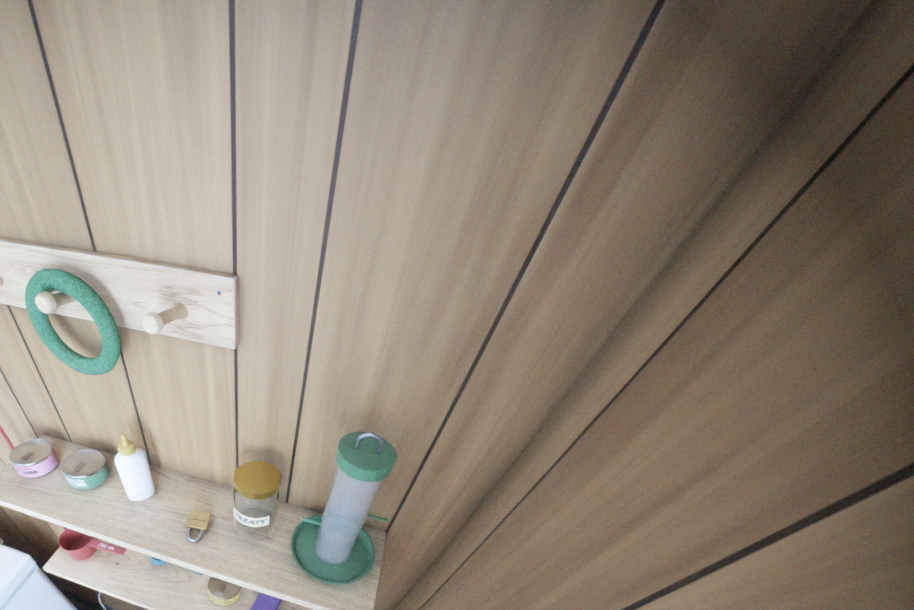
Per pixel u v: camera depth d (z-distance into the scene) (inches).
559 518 13.96
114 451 29.73
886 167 6.23
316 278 15.48
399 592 32.88
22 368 25.39
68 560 36.66
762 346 7.82
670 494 9.30
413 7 9.20
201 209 14.67
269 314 17.36
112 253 17.18
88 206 15.79
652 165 9.98
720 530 7.75
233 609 34.87
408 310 15.34
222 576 23.93
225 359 20.04
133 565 36.95
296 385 19.99
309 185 13.02
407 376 17.63
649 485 10.07
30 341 23.18
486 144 10.80
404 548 27.90
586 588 11.45
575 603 11.74
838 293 6.58
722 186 9.81
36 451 27.66
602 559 11.11
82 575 35.75
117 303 18.62
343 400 19.81
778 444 7.02
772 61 8.03
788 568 6.32
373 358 17.48
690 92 8.79
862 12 7.18
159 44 11.17
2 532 54.80
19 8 11.34
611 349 13.40
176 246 16.11
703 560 7.95
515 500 17.96
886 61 6.57
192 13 10.44
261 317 17.59
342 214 13.42
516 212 11.81
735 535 7.41
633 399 11.59
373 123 11.23
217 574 23.93
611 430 12.29
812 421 6.53
